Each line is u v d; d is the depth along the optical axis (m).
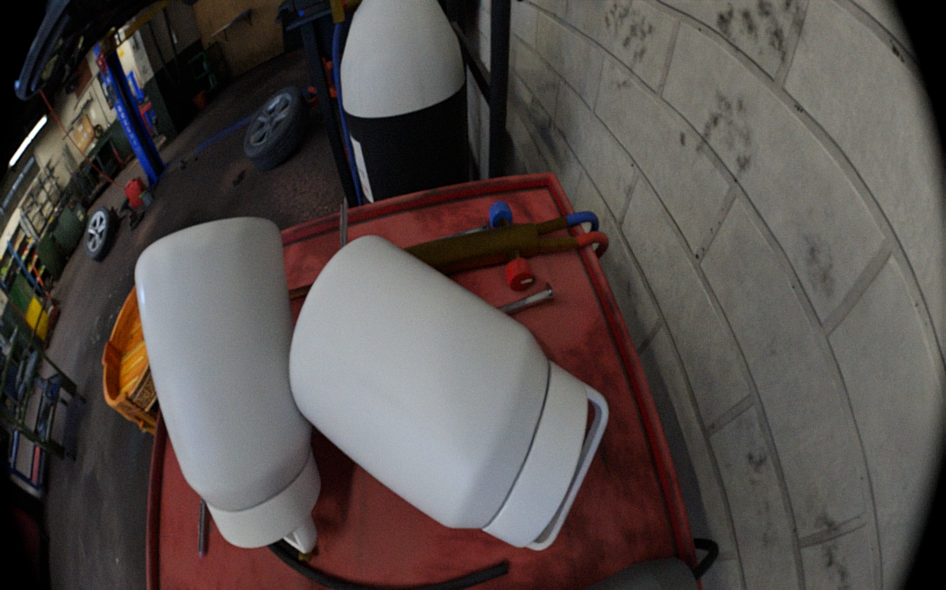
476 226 0.303
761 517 0.135
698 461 0.225
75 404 0.795
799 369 0.113
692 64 0.166
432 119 0.377
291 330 0.150
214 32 3.226
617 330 0.232
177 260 0.084
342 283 0.126
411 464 0.115
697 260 0.216
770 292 0.138
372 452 0.120
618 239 0.347
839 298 0.078
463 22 0.776
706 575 0.190
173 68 2.590
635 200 0.297
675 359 0.262
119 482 0.680
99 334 1.143
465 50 0.483
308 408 0.128
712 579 0.180
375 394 0.115
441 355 0.120
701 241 0.208
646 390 0.202
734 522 0.166
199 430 0.093
